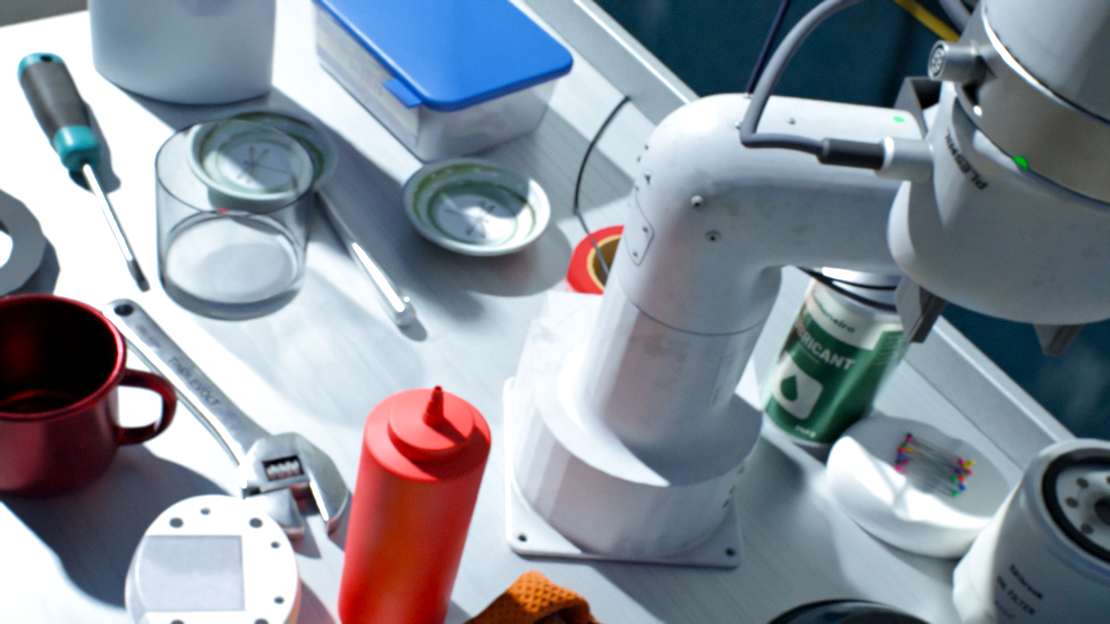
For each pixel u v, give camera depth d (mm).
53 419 705
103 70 1004
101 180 938
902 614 755
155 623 677
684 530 785
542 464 776
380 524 651
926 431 859
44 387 807
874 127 640
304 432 823
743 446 771
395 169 994
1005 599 751
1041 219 341
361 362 867
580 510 773
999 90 323
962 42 344
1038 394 1420
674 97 1048
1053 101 312
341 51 1018
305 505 788
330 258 924
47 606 720
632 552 790
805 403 855
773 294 692
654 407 730
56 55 973
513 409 841
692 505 765
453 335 895
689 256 649
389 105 997
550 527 797
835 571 817
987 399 898
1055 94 312
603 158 1041
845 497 838
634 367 716
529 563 786
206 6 949
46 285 868
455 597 763
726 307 674
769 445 875
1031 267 352
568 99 1083
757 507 840
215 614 688
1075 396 1383
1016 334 1417
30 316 763
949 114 342
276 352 861
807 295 828
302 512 785
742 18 1581
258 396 835
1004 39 319
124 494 774
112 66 995
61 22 1046
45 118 938
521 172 978
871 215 634
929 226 359
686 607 783
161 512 770
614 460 749
